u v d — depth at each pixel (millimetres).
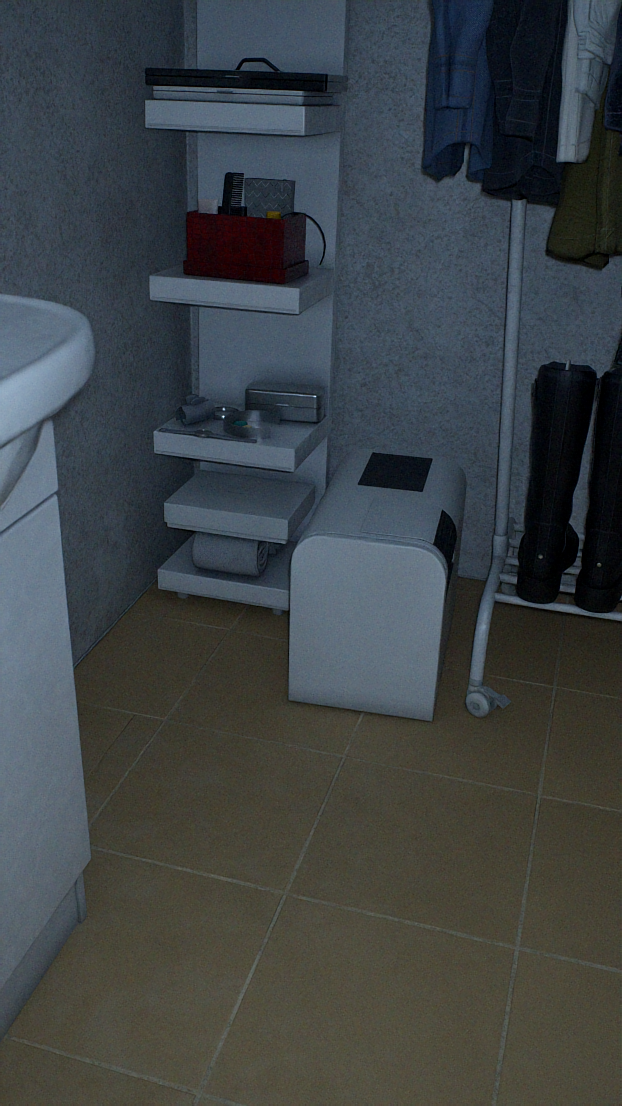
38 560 1099
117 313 1932
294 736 1797
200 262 1919
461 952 1372
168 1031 1246
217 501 2132
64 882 1279
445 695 1925
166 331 2164
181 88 1788
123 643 2057
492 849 1553
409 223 2060
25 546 1068
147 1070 1196
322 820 1602
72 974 1319
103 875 1481
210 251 1910
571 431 1661
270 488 2212
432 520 1796
